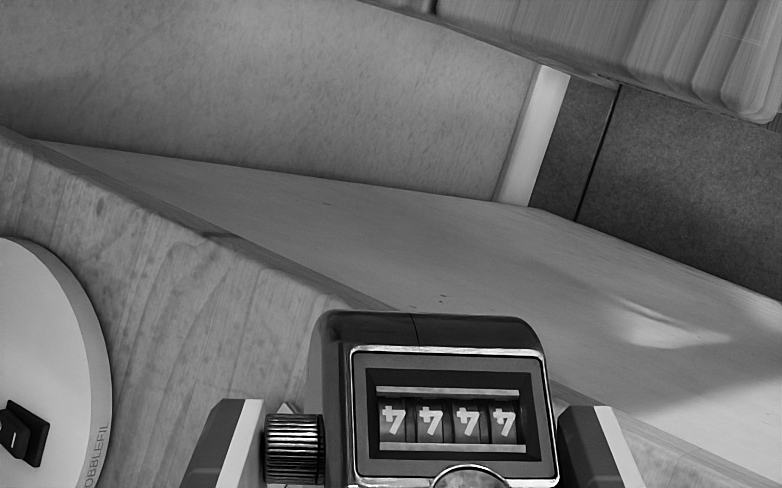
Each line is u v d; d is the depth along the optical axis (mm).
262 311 494
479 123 1134
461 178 1143
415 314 205
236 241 518
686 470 398
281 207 714
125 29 735
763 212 1123
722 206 1144
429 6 316
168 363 521
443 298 596
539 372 195
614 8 287
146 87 767
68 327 529
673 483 400
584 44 291
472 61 1084
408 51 996
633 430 414
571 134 1229
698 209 1157
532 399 192
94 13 710
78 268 552
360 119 974
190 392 514
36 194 569
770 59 272
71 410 524
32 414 529
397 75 995
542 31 297
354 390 187
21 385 534
